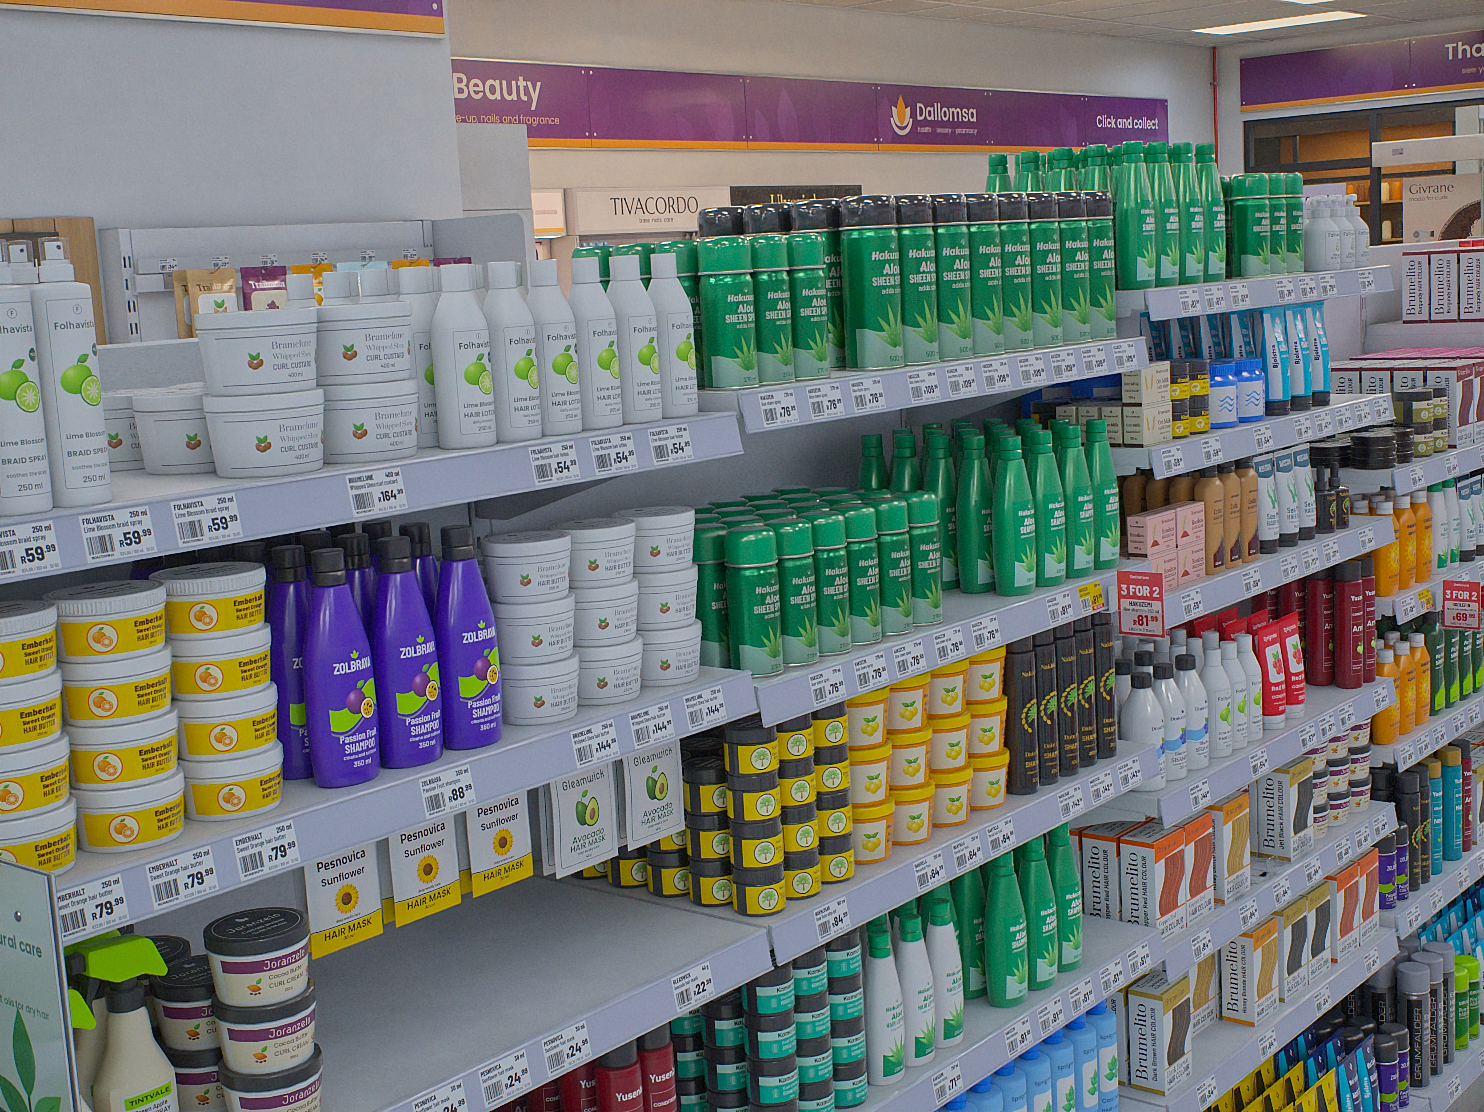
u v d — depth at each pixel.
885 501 2.311
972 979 2.613
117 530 1.475
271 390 1.619
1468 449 3.732
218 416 1.623
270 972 1.642
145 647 1.529
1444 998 3.697
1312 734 3.223
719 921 2.156
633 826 2.074
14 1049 1.377
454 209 5.218
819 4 11.659
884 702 2.308
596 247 2.182
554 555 1.869
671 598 2.014
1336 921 3.405
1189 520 2.891
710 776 2.180
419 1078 1.779
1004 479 2.532
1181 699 2.912
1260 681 3.112
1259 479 3.110
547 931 2.156
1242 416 3.049
